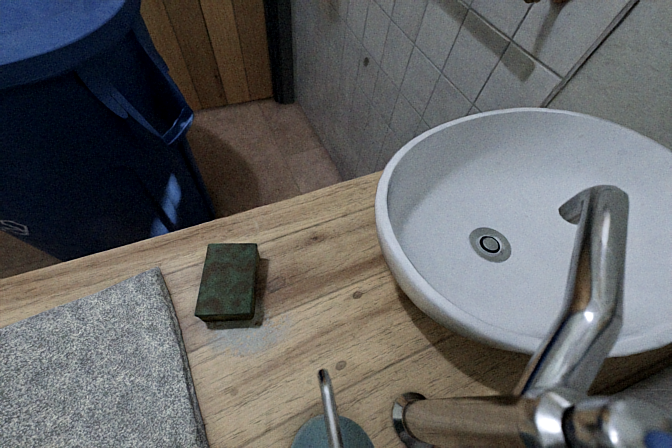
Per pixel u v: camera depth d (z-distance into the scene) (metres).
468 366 0.353
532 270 0.405
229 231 0.421
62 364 0.320
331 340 0.355
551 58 0.539
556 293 0.381
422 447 0.305
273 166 1.595
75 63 0.589
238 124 1.738
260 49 1.630
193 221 1.187
